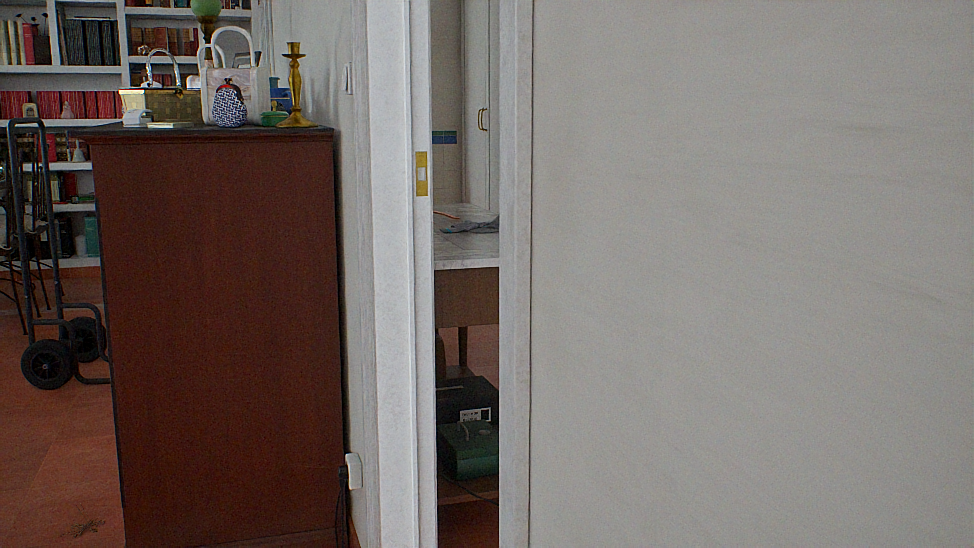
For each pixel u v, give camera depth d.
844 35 0.387
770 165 0.445
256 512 2.214
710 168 0.501
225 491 2.181
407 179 1.723
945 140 0.336
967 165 0.326
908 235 0.357
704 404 0.523
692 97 0.516
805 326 0.425
